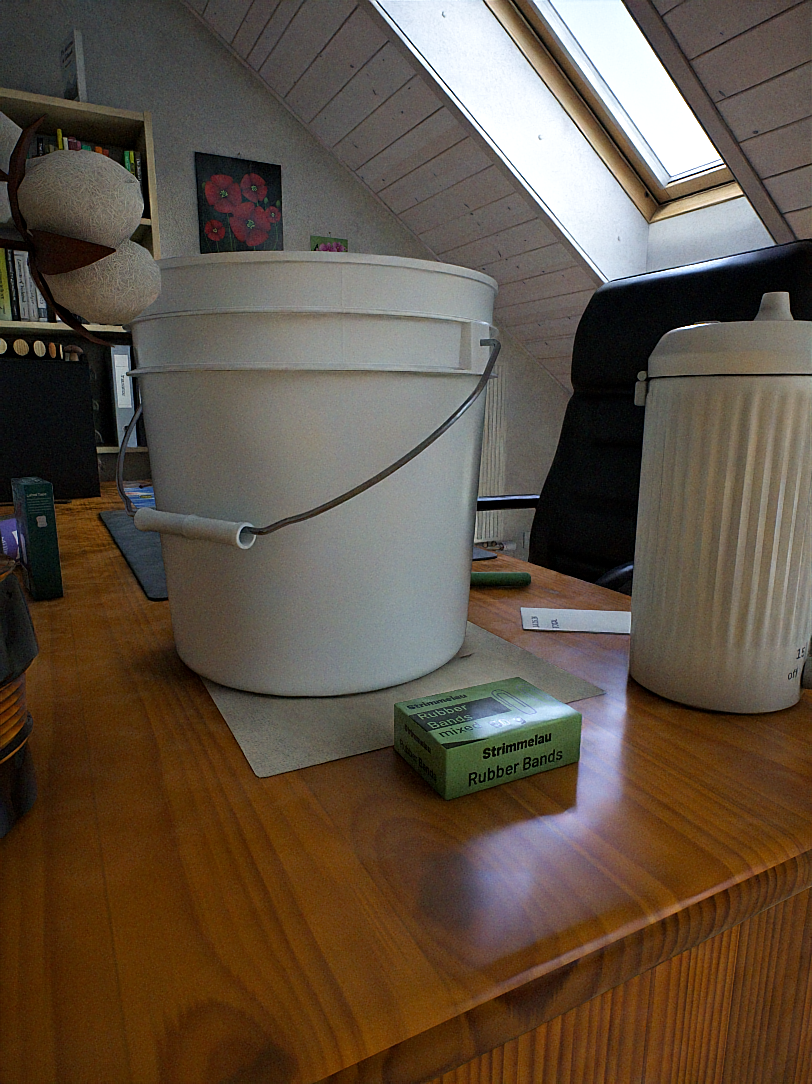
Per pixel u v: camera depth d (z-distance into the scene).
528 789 0.317
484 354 0.402
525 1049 0.266
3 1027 0.197
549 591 0.649
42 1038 0.193
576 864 0.266
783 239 1.798
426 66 1.957
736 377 0.357
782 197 1.702
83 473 1.264
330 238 2.689
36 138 2.182
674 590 0.397
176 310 0.363
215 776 0.328
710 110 1.585
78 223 0.247
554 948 0.227
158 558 0.770
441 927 0.234
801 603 0.382
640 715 0.392
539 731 0.325
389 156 2.454
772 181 1.677
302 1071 0.186
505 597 0.629
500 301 2.938
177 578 0.422
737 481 0.366
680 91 1.584
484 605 0.604
